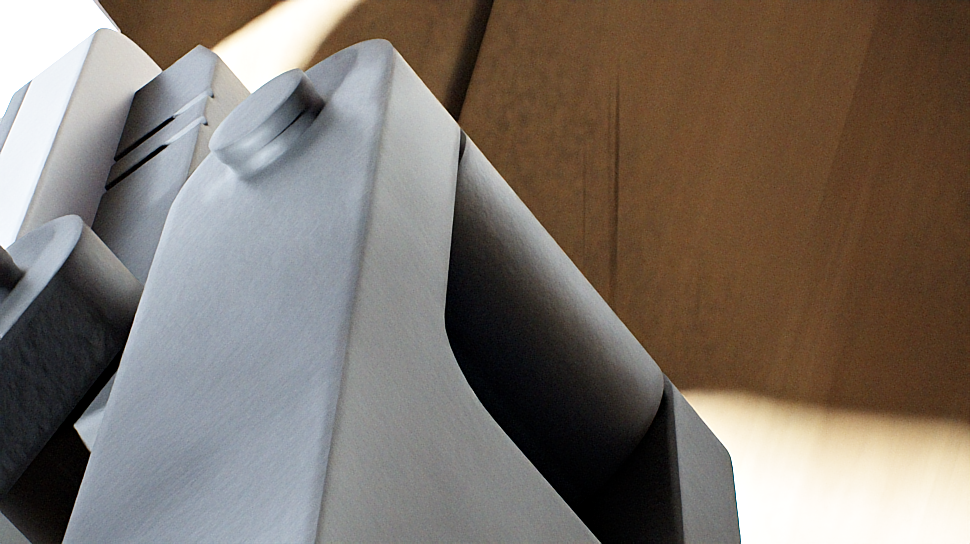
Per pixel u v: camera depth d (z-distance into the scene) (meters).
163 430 0.087
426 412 0.084
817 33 0.310
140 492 0.083
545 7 0.316
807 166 0.310
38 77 0.153
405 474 0.079
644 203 0.313
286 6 0.322
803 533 0.309
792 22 0.311
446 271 0.094
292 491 0.075
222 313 0.092
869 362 0.308
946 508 0.306
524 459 0.089
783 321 0.310
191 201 0.106
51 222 0.119
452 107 0.322
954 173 0.307
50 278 0.112
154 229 0.126
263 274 0.092
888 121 0.308
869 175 0.309
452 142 0.104
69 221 0.117
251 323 0.089
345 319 0.083
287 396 0.081
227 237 0.099
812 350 0.309
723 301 0.311
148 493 0.083
